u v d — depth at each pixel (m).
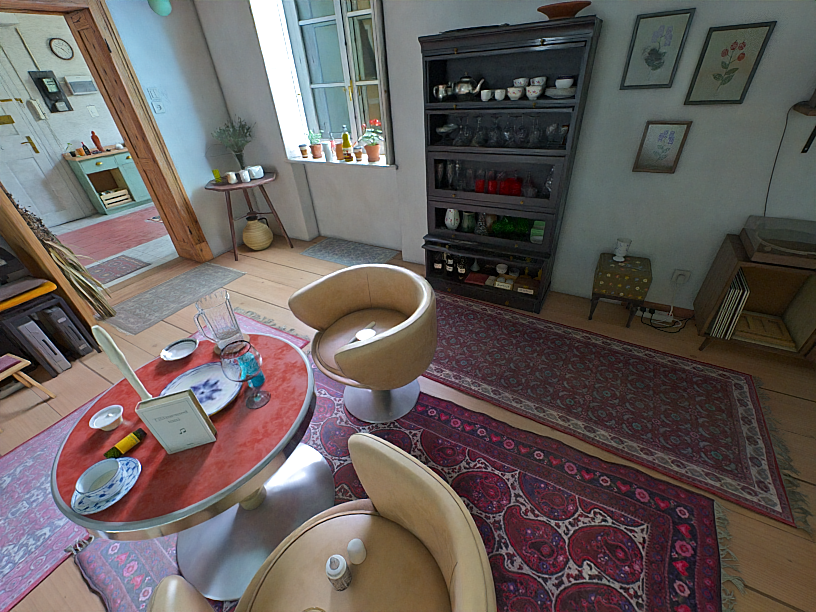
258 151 3.592
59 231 4.804
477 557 0.728
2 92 4.302
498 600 1.192
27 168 4.637
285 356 1.283
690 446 1.604
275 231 4.147
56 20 4.568
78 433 1.053
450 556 0.788
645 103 1.915
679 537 1.308
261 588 0.917
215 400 1.112
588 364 2.075
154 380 1.223
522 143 2.197
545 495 1.469
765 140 1.762
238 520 1.388
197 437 0.970
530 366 2.093
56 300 2.216
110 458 0.902
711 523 1.342
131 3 2.683
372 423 1.827
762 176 1.835
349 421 1.847
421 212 2.997
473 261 2.975
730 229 2.016
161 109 3.008
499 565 1.275
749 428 1.662
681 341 2.194
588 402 1.847
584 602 1.173
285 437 0.992
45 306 2.178
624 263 2.252
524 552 1.302
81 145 5.065
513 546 1.320
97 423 1.042
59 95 4.702
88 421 1.089
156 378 1.231
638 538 1.317
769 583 1.187
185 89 3.138
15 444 1.875
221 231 3.755
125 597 1.270
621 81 1.904
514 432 1.728
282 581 0.920
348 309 1.932
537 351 2.192
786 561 1.234
